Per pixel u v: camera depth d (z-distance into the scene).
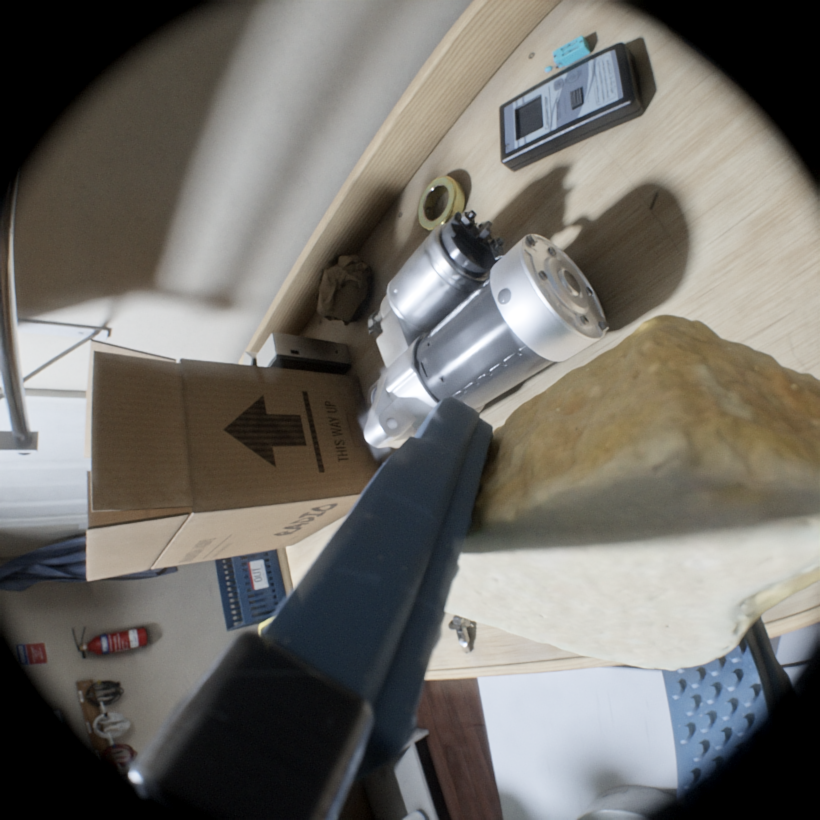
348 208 0.527
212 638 1.872
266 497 0.424
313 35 0.357
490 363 0.308
